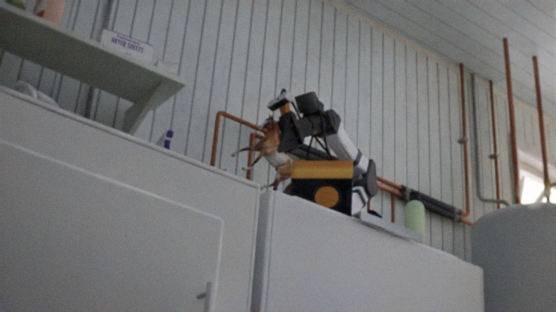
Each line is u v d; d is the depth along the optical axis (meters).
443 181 3.451
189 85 2.826
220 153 2.804
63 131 1.580
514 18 3.452
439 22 3.518
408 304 1.968
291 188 2.225
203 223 1.661
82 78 2.483
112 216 1.544
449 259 2.111
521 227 2.991
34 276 1.410
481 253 3.094
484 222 3.126
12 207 1.430
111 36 2.455
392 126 3.377
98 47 2.338
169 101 2.751
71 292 1.441
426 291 2.020
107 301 1.477
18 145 1.513
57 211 1.480
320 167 2.240
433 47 3.678
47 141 1.552
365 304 1.887
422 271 2.036
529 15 3.426
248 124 2.870
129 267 1.528
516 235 2.988
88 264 1.480
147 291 1.532
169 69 2.466
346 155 2.560
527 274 2.901
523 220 2.999
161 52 2.803
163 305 1.542
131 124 2.549
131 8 2.791
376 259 1.957
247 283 1.713
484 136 3.737
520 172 3.799
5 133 1.505
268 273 1.758
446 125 3.595
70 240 1.475
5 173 1.444
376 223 1.972
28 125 1.539
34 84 2.469
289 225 1.835
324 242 1.878
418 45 3.668
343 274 1.879
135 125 2.538
